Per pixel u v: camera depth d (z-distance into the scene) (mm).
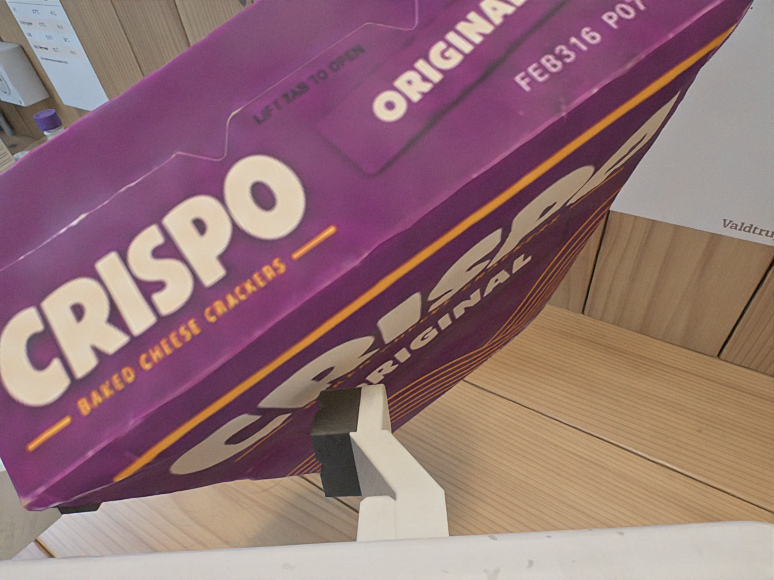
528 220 101
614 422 410
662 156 358
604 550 59
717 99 318
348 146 86
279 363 83
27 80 793
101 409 77
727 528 60
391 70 90
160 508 399
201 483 127
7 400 79
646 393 426
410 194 82
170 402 77
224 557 66
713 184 351
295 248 81
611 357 456
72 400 78
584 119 86
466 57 89
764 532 59
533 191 90
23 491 75
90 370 80
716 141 333
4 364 81
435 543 64
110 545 382
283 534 373
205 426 84
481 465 395
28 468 76
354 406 104
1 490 99
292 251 81
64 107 828
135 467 81
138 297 82
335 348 91
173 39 569
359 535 74
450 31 91
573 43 87
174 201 87
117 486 86
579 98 84
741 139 324
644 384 432
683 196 368
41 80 812
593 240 435
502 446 405
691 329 438
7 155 659
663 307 439
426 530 73
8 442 77
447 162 83
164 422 79
